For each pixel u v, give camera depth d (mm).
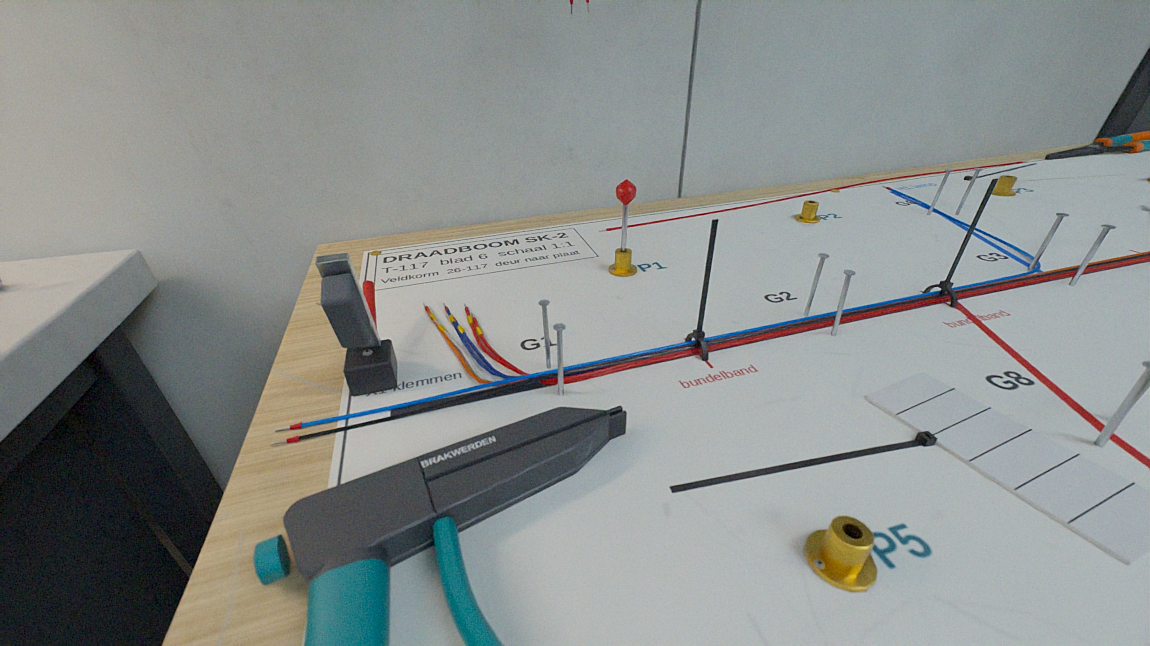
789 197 587
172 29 399
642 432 262
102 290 402
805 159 635
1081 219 499
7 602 371
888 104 629
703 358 314
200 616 188
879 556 199
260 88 433
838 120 620
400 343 343
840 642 173
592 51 495
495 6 452
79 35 387
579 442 232
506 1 453
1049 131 733
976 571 194
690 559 200
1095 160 674
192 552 565
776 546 204
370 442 262
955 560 197
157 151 435
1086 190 573
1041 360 306
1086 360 305
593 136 540
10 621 371
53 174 425
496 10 454
